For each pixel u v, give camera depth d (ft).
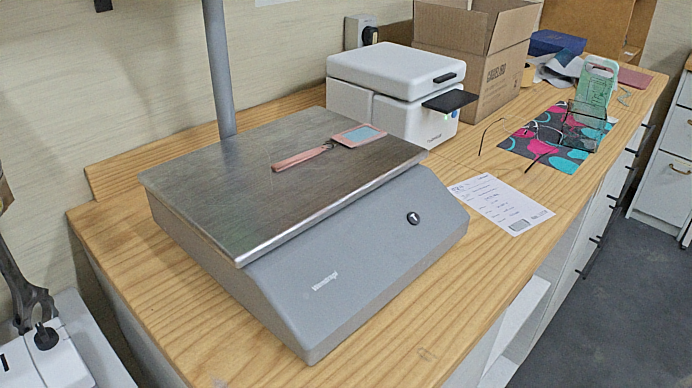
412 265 1.588
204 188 1.619
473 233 1.963
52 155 1.915
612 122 3.126
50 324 1.659
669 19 6.247
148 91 2.160
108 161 2.090
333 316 1.359
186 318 1.520
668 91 6.718
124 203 2.121
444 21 2.748
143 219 2.012
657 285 5.575
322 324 1.330
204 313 1.543
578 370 4.490
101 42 1.879
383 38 3.382
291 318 1.301
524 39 3.139
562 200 2.204
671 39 6.352
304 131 2.048
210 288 1.650
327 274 1.430
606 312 5.195
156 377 2.220
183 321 1.508
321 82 3.079
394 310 1.575
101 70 1.934
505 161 2.550
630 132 2.994
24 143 1.794
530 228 1.998
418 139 2.434
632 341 4.787
